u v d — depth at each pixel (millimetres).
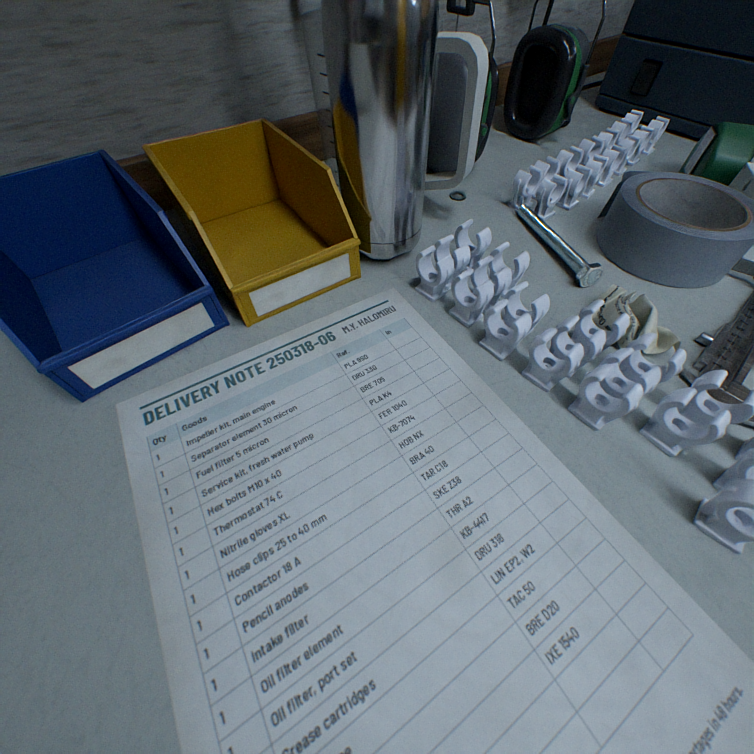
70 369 203
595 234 339
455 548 172
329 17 189
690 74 446
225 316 255
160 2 281
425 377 233
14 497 185
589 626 153
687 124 471
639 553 171
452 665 145
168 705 138
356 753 130
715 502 171
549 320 268
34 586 161
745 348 245
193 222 222
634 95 499
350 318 266
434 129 355
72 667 145
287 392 225
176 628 152
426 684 142
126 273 291
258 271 294
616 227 301
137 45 287
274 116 383
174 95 321
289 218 344
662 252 276
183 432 208
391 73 198
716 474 196
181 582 162
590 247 326
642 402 224
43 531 175
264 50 342
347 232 271
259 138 318
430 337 255
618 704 139
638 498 188
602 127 502
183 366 238
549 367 220
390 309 272
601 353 249
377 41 186
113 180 284
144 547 171
